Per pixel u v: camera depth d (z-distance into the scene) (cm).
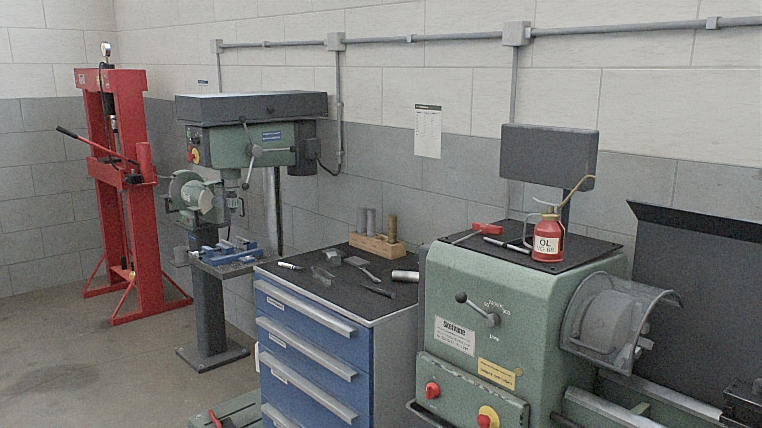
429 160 240.2
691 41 159.8
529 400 150.8
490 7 205.6
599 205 187.6
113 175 403.7
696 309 157.5
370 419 194.3
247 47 331.7
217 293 354.1
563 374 153.2
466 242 167.3
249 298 384.0
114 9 473.0
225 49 350.8
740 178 156.7
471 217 228.5
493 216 220.3
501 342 154.4
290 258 245.0
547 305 141.8
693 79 161.0
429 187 242.9
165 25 407.3
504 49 204.2
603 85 179.9
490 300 154.8
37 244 469.6
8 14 429.6
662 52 165.7
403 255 246.7
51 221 472.9
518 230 178.8
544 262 150.6
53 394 327.1
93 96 439.7
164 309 430.6
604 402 147.0
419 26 231.9
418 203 249.4
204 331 354.6
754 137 152.7
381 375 193.4
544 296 142.0
